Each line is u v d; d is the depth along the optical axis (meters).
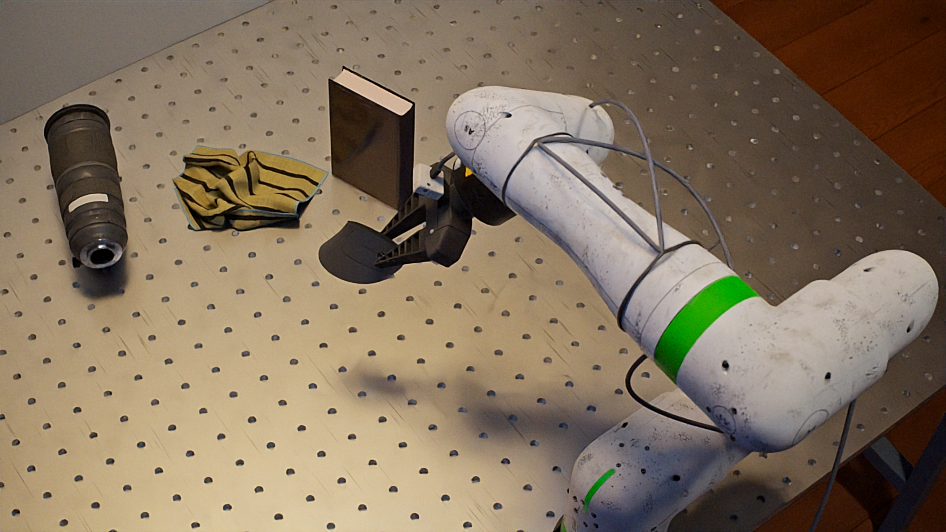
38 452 1.990
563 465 2.018
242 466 1.994
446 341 2.142
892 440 3.022
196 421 2.036
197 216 2.268
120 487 1.963
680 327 1.416
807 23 3.844
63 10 2.299
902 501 2.737
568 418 2.067
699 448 1.760
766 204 2.336
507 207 1.596
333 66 2.493
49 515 1.928
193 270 2.204
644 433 1.761
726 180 2.365
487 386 2.095
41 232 2.239
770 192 2.363
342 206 2.296
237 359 2.106
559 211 1.525
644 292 1.444
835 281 1.465
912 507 2.717
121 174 2.321
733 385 1.378
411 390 2.086
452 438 2.038
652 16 2.609
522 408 2.074
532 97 1.623
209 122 2.399
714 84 2.505
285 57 2.503
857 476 2.963
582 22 2.590
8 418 2.022
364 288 2.197
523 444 2.037
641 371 2.122
